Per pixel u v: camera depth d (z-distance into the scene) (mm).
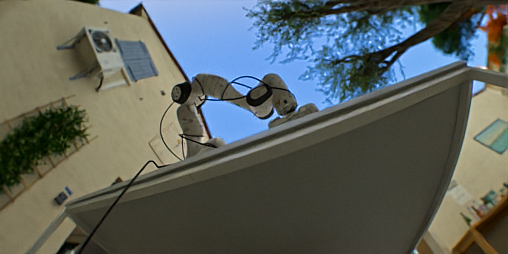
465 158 1712
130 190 421
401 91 329
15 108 827
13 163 707
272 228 529
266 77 683
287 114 685
